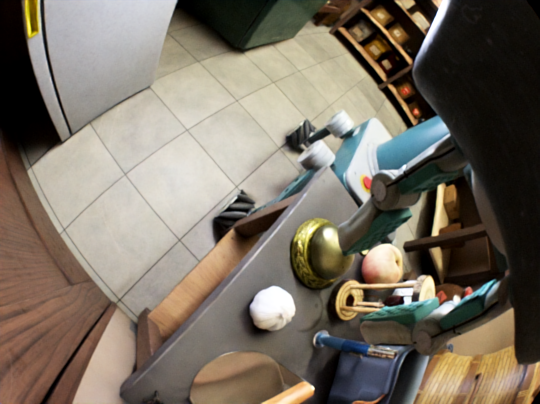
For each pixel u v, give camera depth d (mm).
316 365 303
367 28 1598
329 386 303
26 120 522
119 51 489
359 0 1538
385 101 1878
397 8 1338
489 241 827
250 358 260
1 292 117
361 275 389
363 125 683
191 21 1019
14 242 224
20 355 78
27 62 454
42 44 224
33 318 148
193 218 800
